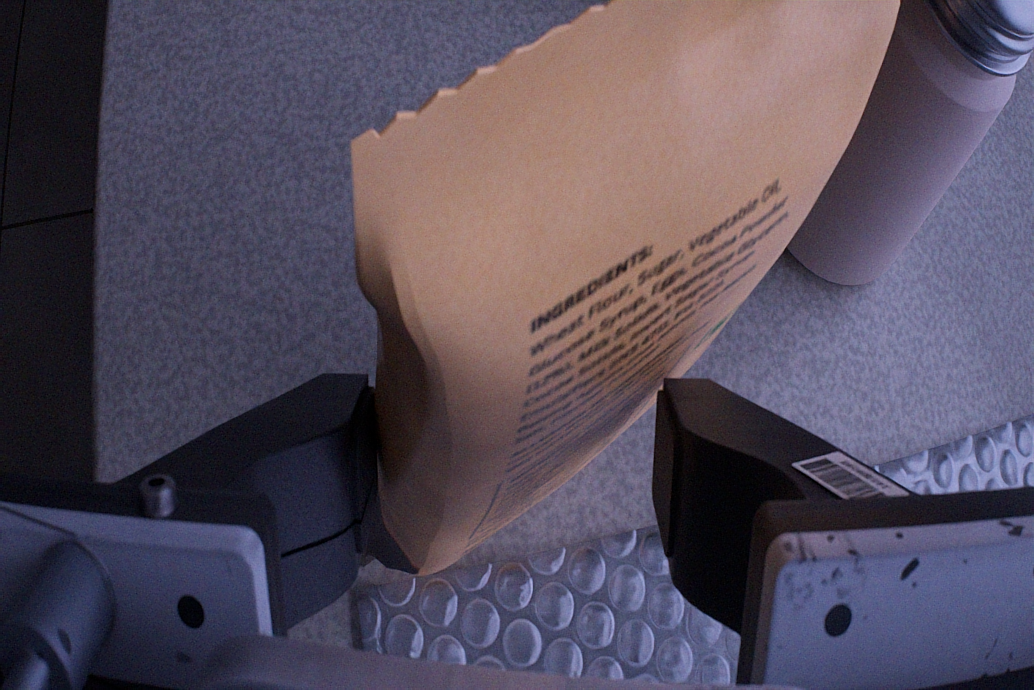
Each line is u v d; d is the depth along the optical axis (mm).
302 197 257
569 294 97
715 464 133
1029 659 87
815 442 132
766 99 100
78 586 78
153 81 258
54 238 1046
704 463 135
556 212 91
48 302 1025
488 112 77
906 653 85
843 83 110
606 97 88
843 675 86
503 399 106
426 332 90
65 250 1045
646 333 116
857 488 117
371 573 234
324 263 253
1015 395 282
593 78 85
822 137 112
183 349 240
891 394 273
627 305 106
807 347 271
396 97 270
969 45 193
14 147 1066
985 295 289
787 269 277
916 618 84
